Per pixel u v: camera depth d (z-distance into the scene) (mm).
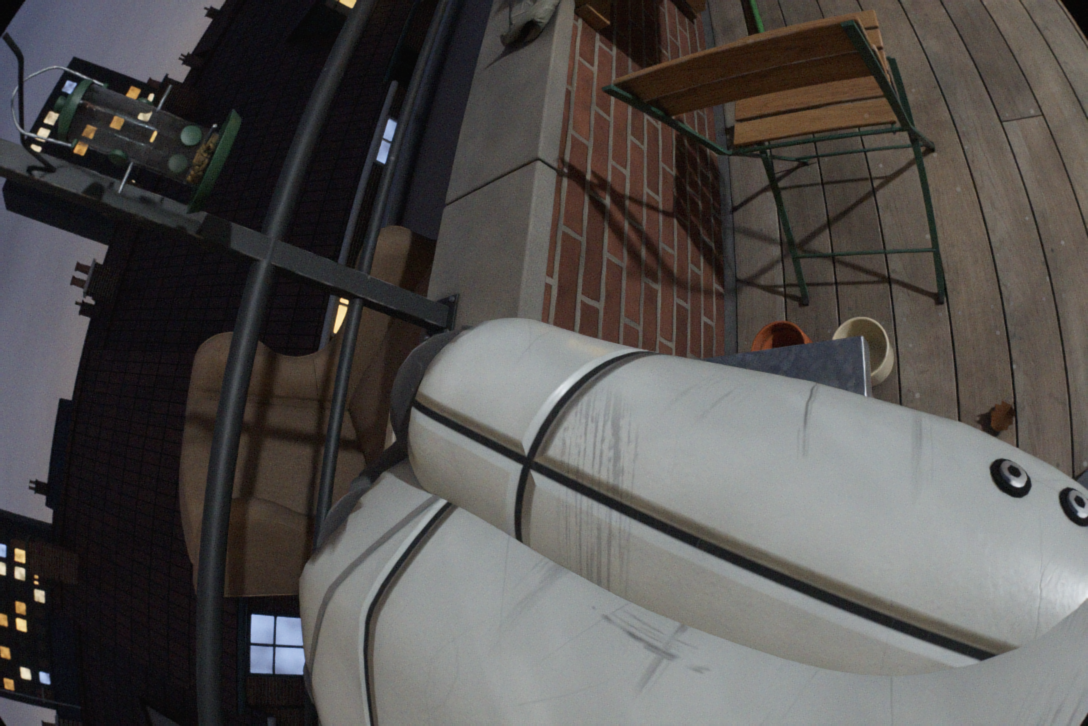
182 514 1368
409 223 2957
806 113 928
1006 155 966
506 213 955
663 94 816
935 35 1127
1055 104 844
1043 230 884
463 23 3363
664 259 1237
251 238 739
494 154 1037
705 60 708
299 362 1807
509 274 904
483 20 3148
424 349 55
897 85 859
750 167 1542
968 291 1024
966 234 1042
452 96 3072
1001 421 911
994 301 971
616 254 1105
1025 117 920
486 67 1178
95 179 555
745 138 1020
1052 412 823
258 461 1519
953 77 1085
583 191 1054
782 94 974
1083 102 772
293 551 1284
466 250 1012
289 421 1726
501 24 1202
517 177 962
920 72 1164
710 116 1572
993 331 964
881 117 810
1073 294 813
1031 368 879
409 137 3113
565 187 1017
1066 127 823
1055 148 854
